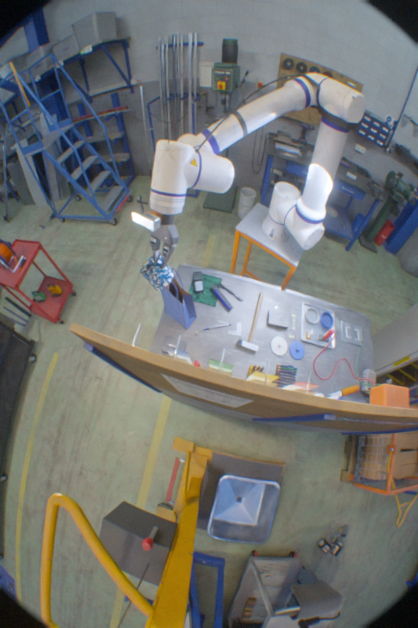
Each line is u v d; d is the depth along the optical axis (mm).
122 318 1983
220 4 820
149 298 2074
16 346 1662
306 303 1007
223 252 2313
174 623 155
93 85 1707
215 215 2580
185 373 334
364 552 901
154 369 395
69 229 2592
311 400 310
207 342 942
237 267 2226
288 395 316
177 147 401
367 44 641
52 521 237
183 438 1543
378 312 1998
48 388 1658
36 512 1090
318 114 1598
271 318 961
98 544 235
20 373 1538
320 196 723
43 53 832
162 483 1381
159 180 447
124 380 1733
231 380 329
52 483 1268
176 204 491
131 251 2342
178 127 2102
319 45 933
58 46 863
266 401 364
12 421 1461
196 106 1966
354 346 918
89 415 1586
